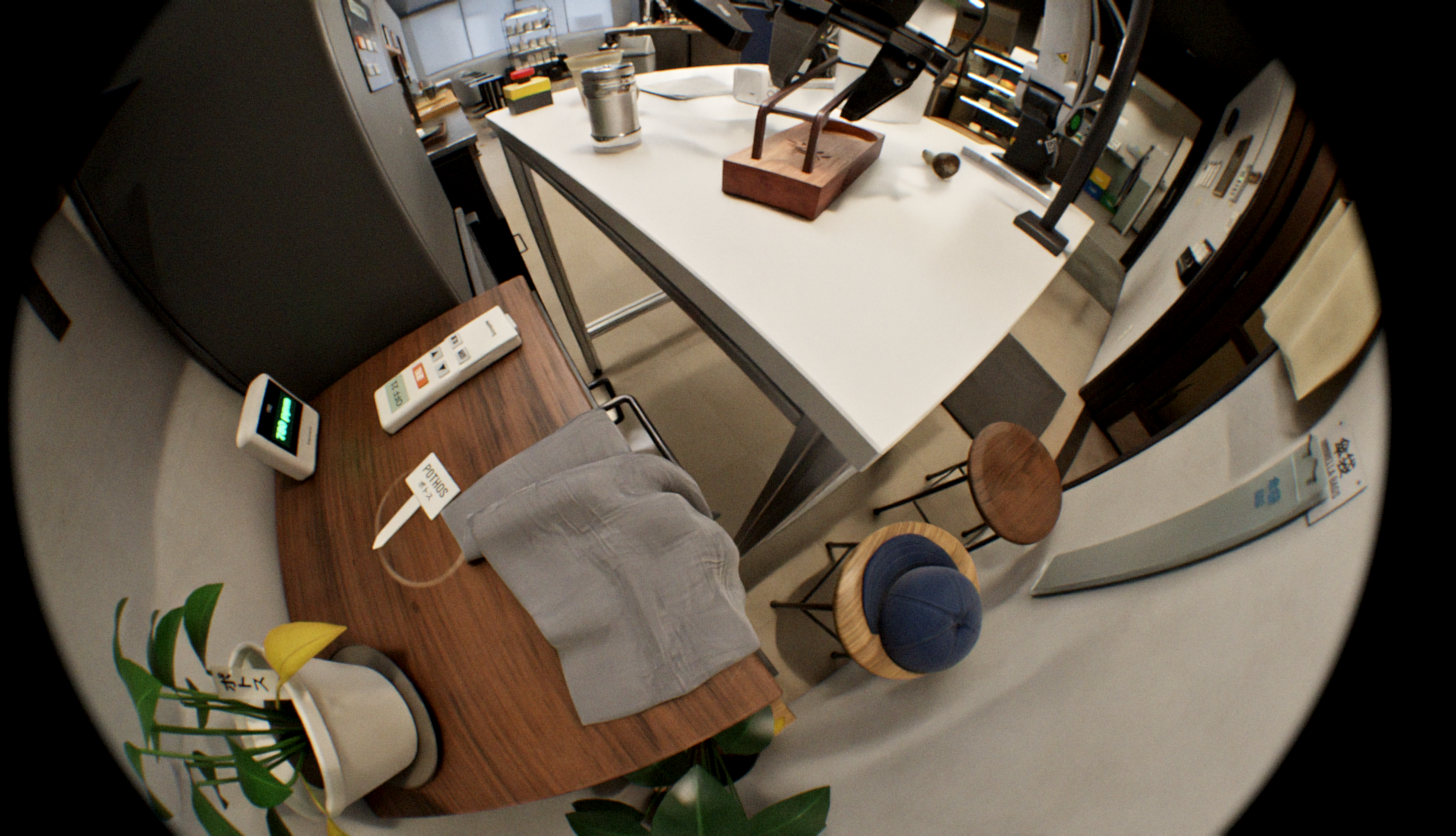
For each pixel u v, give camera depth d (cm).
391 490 23.7
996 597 57.6
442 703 16.0
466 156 57.5
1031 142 28.6
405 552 21.3
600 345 134.6
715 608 20.1
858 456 16.4
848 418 15.7
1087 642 25.2
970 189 29.6
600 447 25.1
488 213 71.8
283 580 18.4
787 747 53.9
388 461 24.9
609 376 127.5
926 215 25.1
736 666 18.5
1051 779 11.3
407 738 12.4
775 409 120.5
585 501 21.6
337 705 9.1
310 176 14.8
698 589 20.7
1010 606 50.2
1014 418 116.6
